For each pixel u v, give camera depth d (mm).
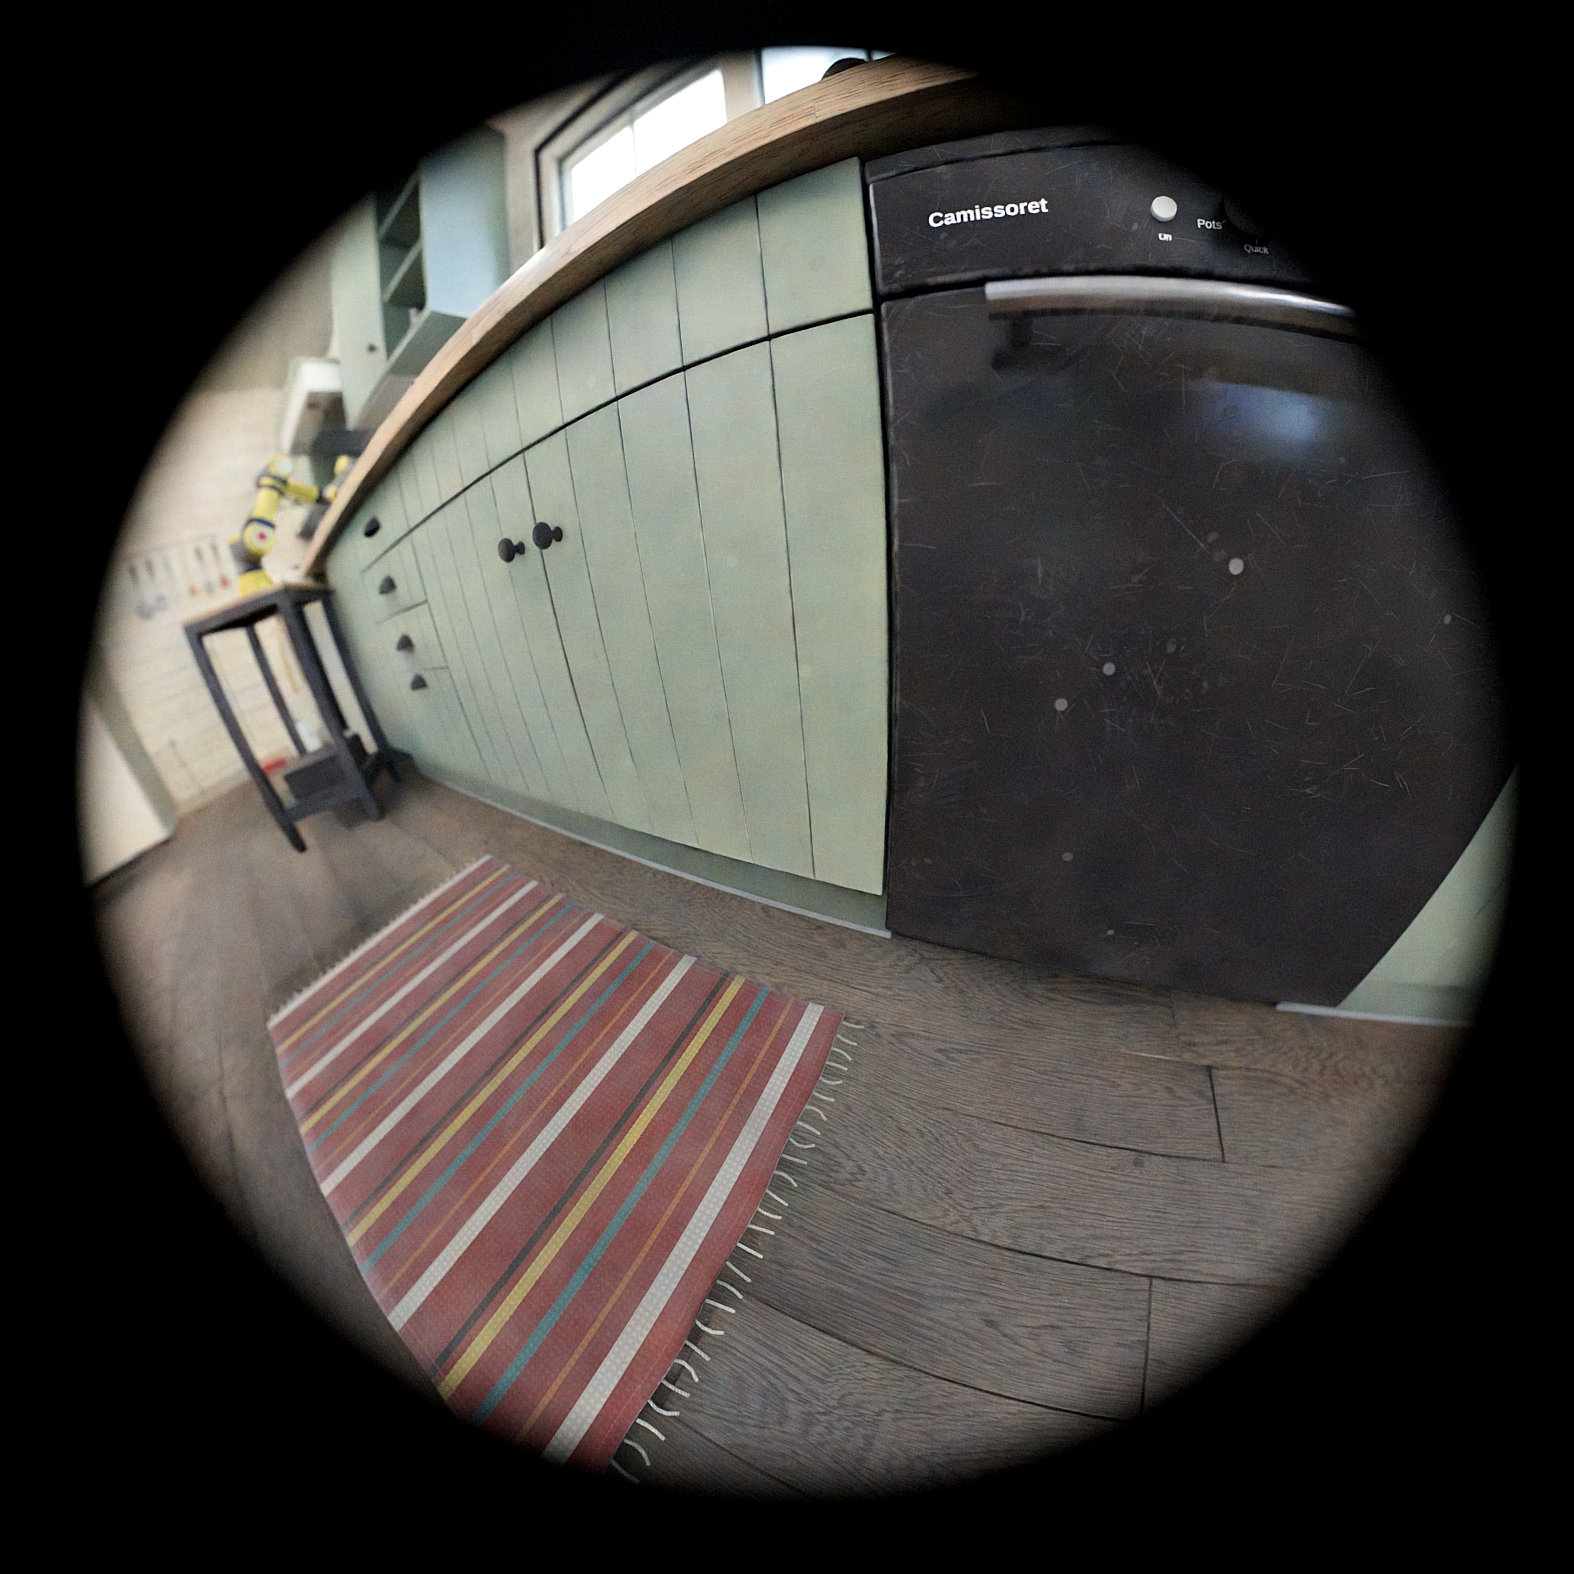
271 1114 306
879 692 382
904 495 281
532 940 643
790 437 301
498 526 488
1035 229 146
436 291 595
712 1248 281
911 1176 335
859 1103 412
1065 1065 408
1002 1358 178
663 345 292
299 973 537
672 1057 468
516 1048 467
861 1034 490
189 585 1189
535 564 490
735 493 344
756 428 307
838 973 577
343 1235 220
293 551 1718
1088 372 187
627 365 313
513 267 727
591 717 582
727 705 467
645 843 793
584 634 510
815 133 139
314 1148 287
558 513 435
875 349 241
